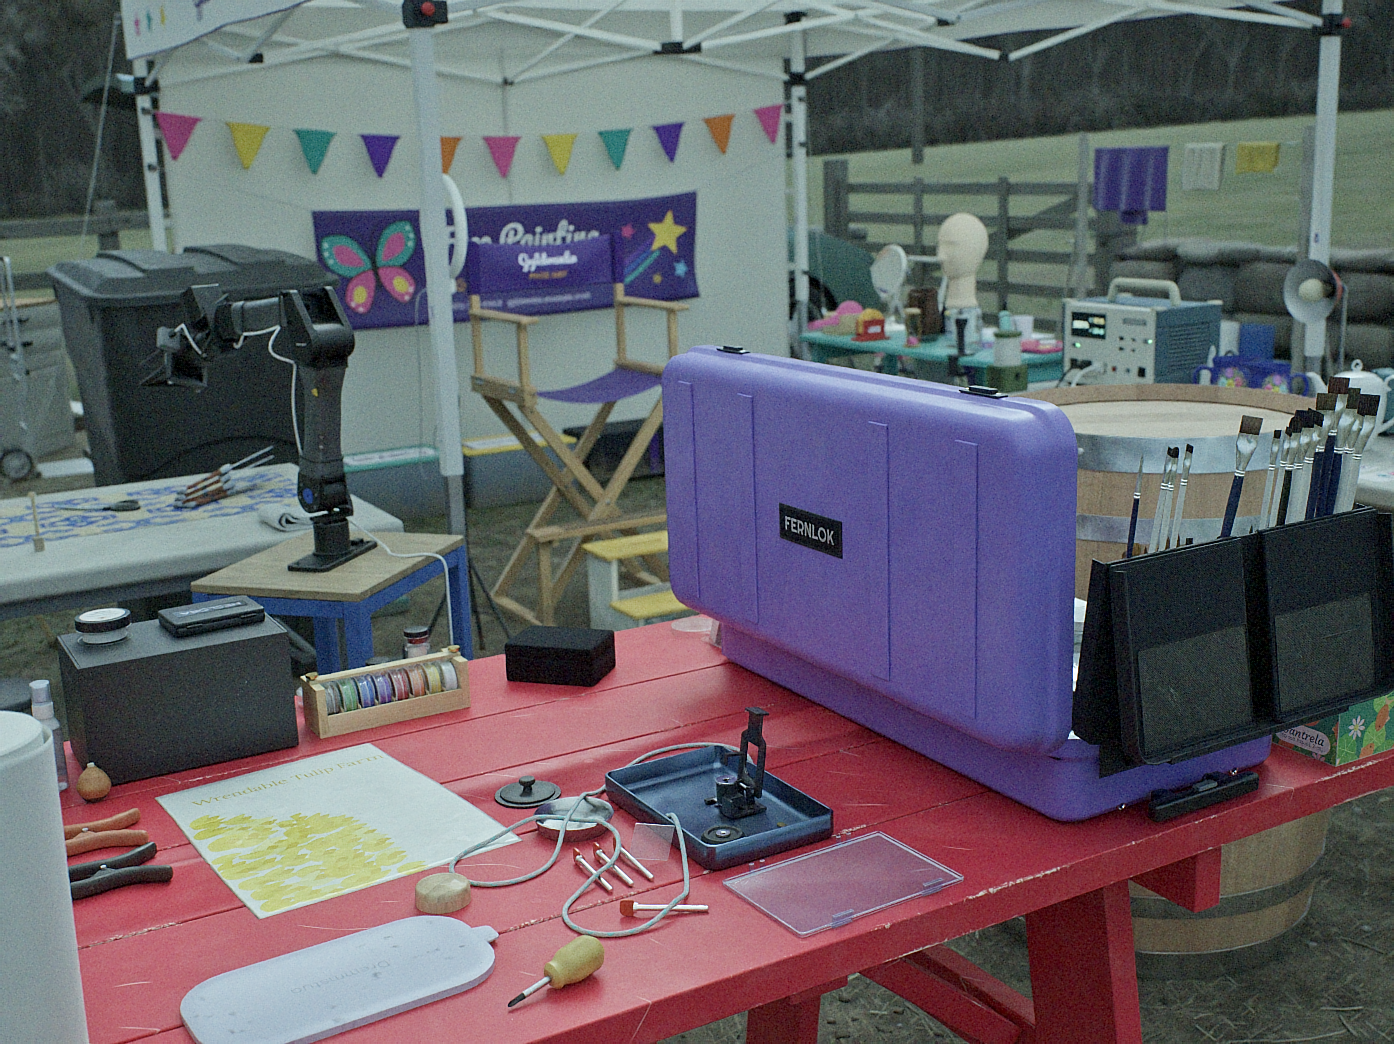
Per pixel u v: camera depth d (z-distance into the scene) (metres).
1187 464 1.471
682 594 2.047
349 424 6.698
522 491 6.636
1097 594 1.465
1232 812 1.617
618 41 5.343
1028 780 1.604
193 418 4.066
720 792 1.642
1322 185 5.012
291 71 6.307
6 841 1.067
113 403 3.990
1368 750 1.737
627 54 7.000
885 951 1.408
